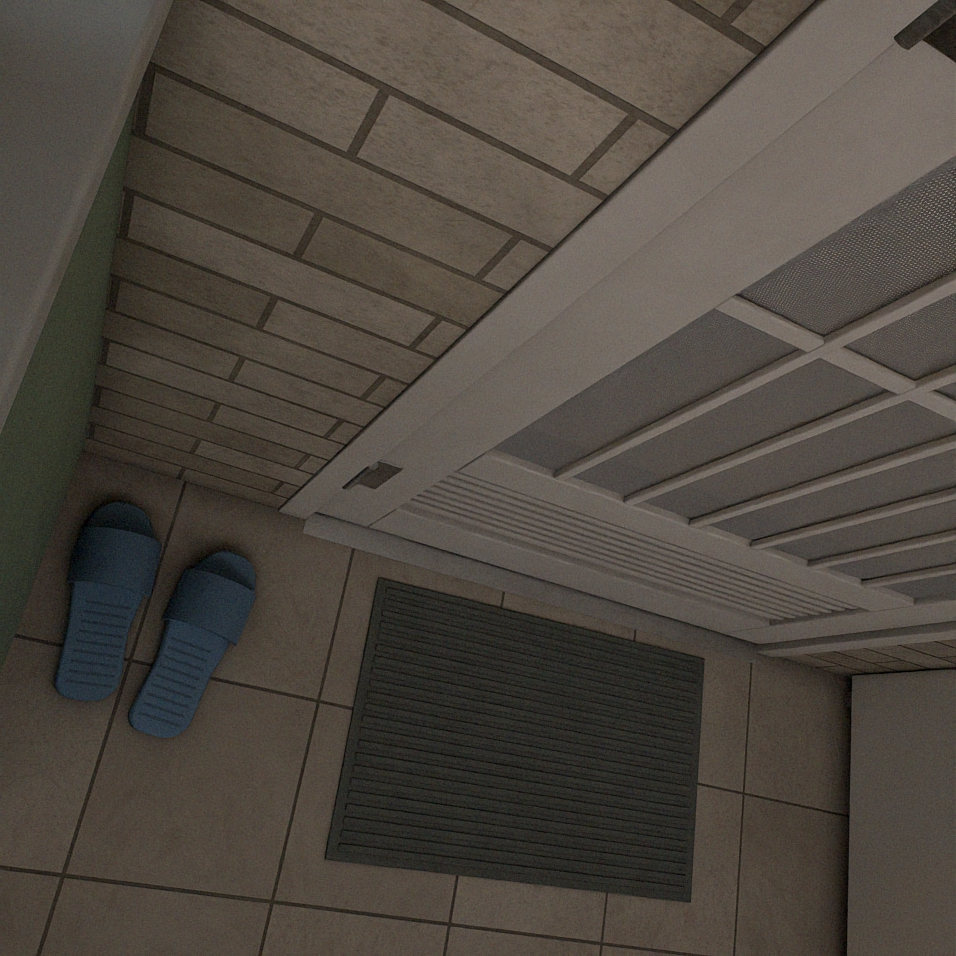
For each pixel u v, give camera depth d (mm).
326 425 910
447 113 470
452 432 892
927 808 1381
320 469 1043
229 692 1139
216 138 520
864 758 1514
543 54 423
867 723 1530
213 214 593
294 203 566
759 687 1528
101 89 359
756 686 1526
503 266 592
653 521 1037
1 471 459
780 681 1552
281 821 1127
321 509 1224
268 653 1173
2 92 340
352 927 1133
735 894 1401
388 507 1163
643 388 759
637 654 1427
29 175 337
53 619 1070
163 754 1086
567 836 1292
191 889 1063
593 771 1337
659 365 716
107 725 1067
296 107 485
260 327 733
